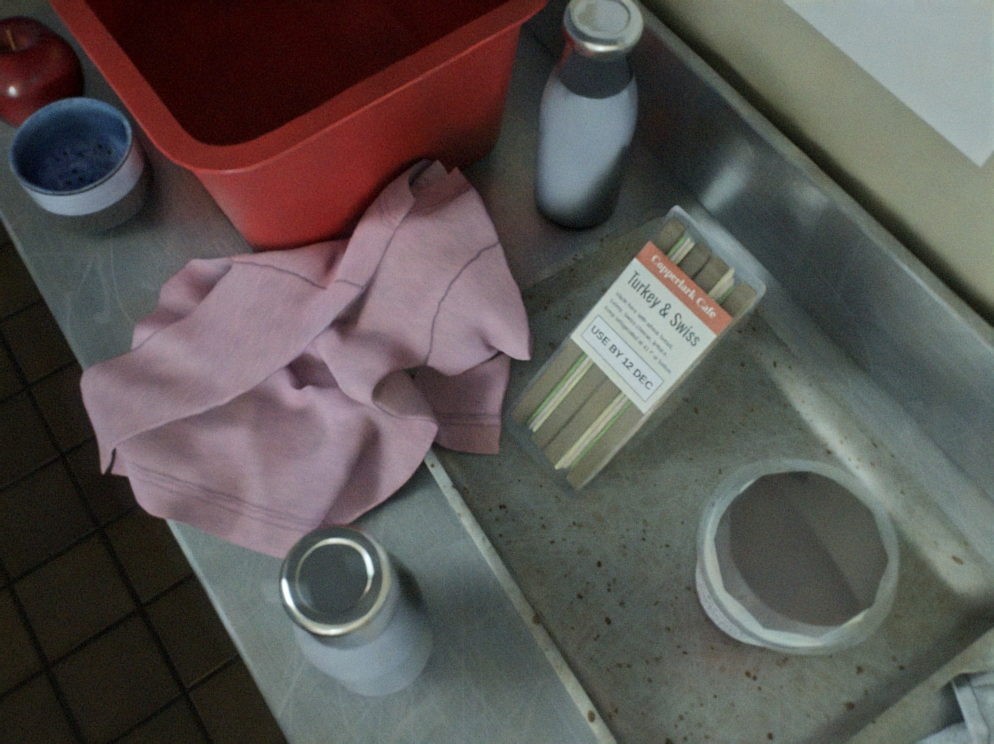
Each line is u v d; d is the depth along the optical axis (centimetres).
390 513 53.7
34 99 61.8
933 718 48.6
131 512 145.8
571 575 51.9
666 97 60.5
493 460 55.0
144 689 133.3
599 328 51.4
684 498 54.0
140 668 134.7
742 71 56.9
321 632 34.3
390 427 52.7
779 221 57.2
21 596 139.5
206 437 55.2
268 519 52.4
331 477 52.4
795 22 50.8
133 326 59.4
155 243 62.3
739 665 49.7
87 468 149.0
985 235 47.4
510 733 48.2
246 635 50.5
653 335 49.6
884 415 56.6
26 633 137.0
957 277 50.7
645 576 51.9
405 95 52.8
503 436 55.7
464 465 54.9
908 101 46.5
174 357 57.3
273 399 56.6
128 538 143.7
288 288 57.0
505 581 49.3
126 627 137.4
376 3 72.4
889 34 45.3
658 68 59.5
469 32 51.1
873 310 54.1
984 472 53.4
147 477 54.4
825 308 58.0
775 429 56.0
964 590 51.0
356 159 54.9
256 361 55.9
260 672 49.6
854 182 53.6
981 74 42.1
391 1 70.8
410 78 49.5
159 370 57.2
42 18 72.1
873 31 46.0
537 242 62.5
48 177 62.5
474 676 49.5
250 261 57.1
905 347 53.4
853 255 52.9
